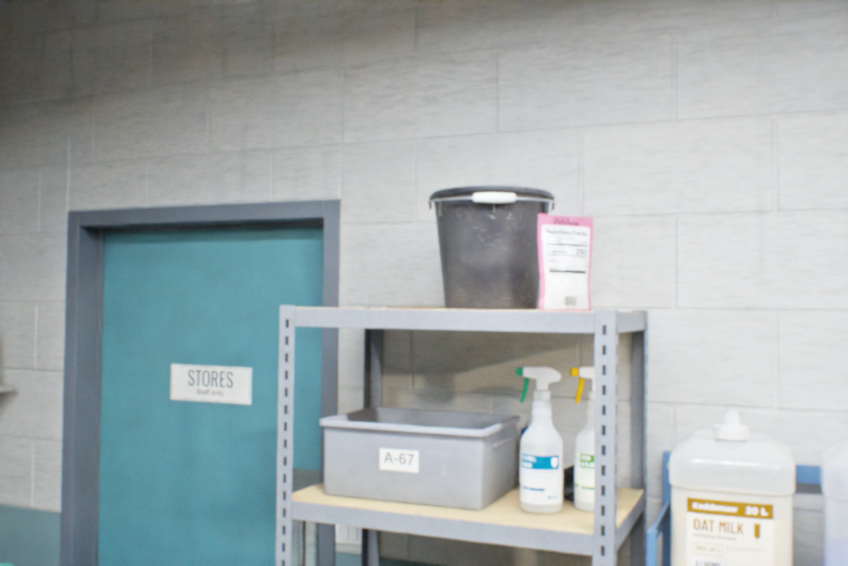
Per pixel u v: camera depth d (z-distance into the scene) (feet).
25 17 9.350
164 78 8.575
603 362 5.282
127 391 9.039
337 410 7.702
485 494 5.918
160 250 8.932
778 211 6.338
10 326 9.278
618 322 5.430
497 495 6.196
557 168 6.989
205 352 8.669
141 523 8.912
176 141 8.491
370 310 5.919
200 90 8.399
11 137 9.367
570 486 6.282
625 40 6.809
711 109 6.538
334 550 7.649
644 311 6.662
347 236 7.713
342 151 7.773
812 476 6.097
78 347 8.923
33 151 9.232
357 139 7.710
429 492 5.967
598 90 6.880
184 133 8.456
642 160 6.728
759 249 6.372
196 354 8.711
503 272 5.987
